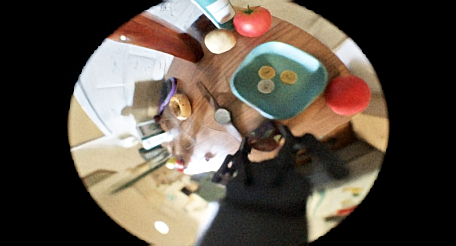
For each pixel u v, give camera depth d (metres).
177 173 1.618
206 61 0.129
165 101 0.220
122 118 0.199
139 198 1.262
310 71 0.063
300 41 0.052
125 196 0.789
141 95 0.205
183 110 0.177
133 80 0.139
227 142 0.188
